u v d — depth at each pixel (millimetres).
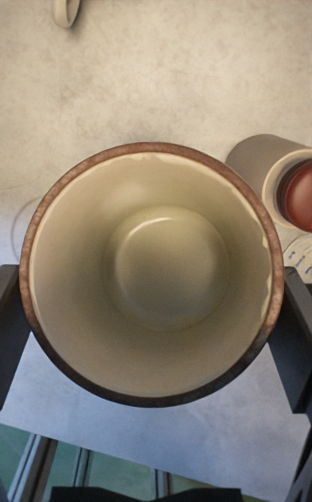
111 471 1596
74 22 250
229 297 157
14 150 278
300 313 90
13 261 310
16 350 101
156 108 268
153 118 271
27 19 249
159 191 147
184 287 188
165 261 189
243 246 126
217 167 95
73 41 254
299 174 179
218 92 265
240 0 245
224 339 118
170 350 141
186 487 1630
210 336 136
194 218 186
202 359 115
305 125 273
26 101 267
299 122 272
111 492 57
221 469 393
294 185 180
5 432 1518
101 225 156
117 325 160
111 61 258
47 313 107
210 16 249
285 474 395
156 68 259
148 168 112
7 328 95
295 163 192
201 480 398
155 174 119
